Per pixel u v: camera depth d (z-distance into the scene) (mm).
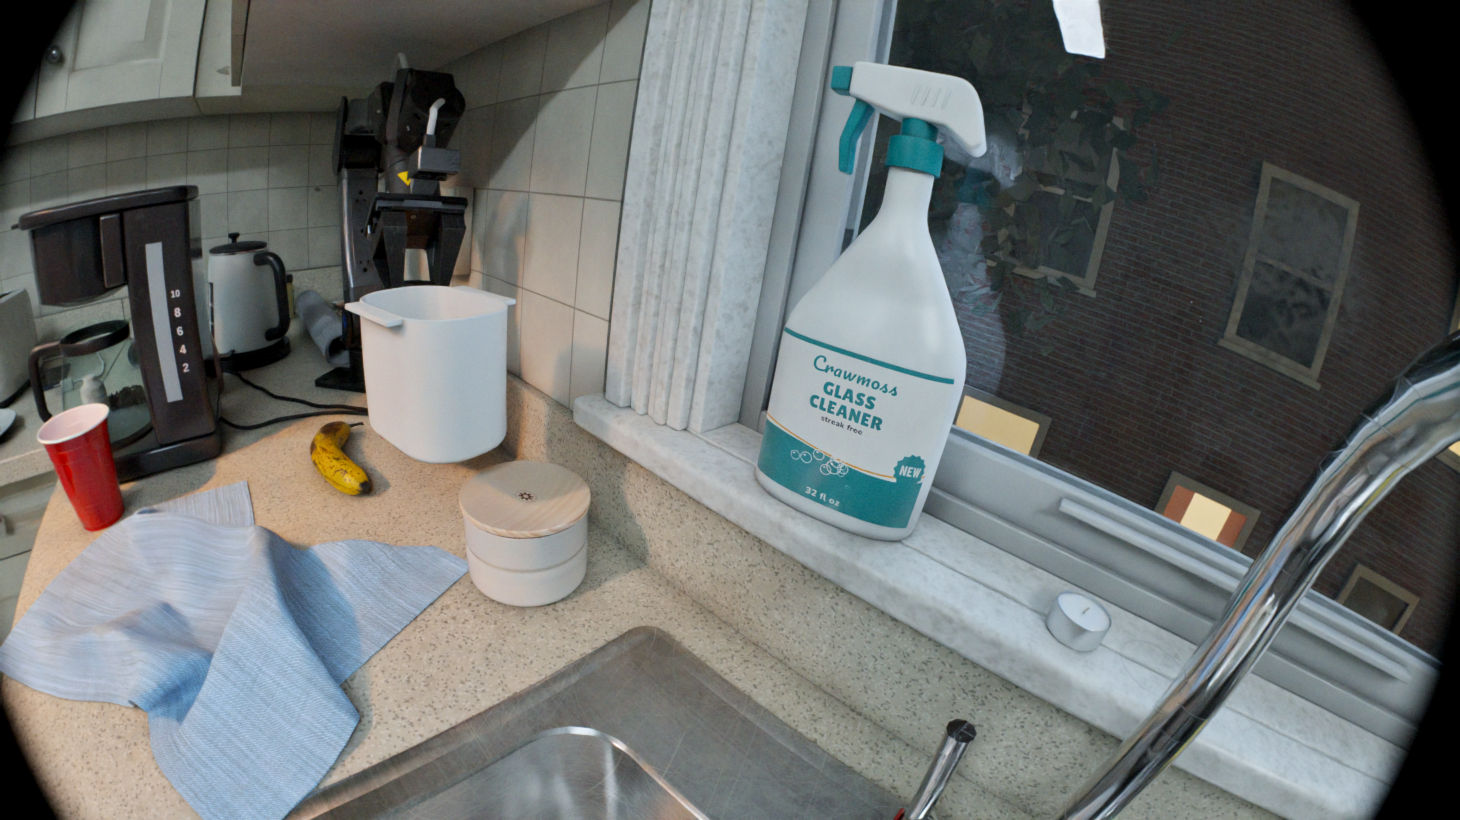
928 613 280
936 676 309
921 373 280
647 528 478
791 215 390
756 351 442
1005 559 323
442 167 418
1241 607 113
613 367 455
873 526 320
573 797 340
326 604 352
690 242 382
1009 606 277
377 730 273
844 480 319
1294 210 175
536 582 400
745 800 282
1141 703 203
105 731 169
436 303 399
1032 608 278
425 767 258
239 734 221
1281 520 105
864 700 353
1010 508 335
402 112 416
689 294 393
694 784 289
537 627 394
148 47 435
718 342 410
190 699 228
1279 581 100
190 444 449
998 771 286
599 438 456
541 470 463
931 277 275
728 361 429
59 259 267
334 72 601
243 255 675
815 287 315
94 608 241
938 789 206
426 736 281
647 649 392
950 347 277
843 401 306
